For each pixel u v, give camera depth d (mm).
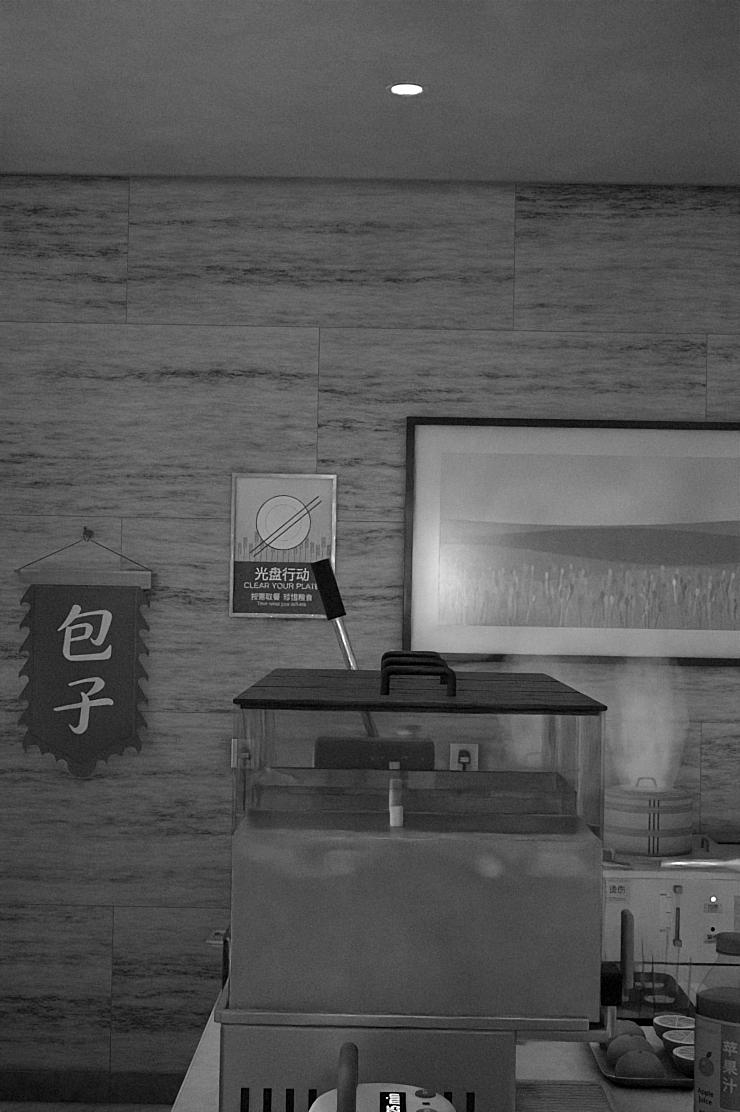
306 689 1678
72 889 4750
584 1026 1499
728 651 4739
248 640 4761
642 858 4240
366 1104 1290
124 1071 4739
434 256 4779
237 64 3749
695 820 4742
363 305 4778
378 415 4771
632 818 4284
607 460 4752
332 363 4775
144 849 4751
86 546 4770
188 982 4743
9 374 4781
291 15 3422
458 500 4753
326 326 4777
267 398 4774
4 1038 4743
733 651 4739
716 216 4776
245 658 4760
